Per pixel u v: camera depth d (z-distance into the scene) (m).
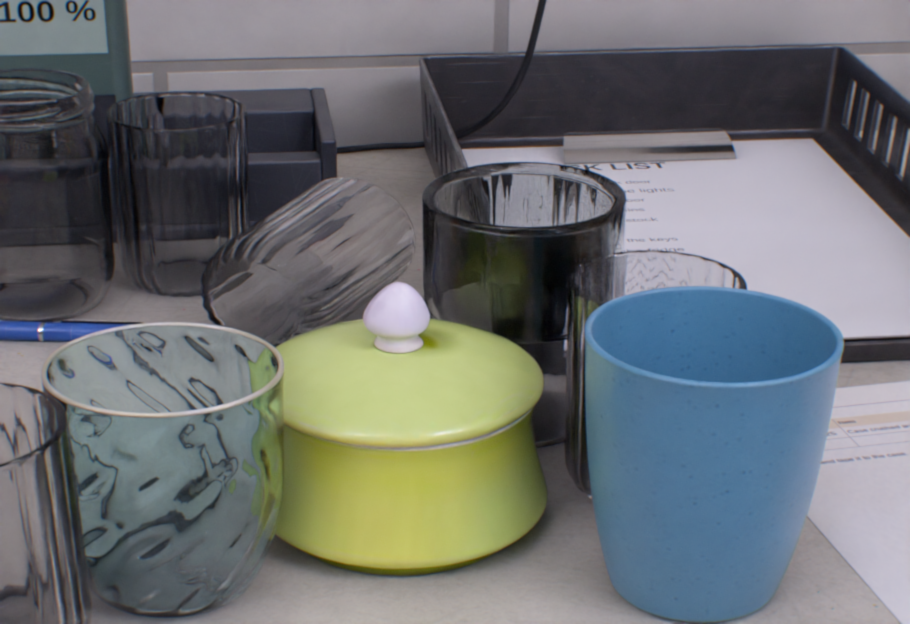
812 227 1.008
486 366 0.689
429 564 0.679
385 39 1.149
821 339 0.652
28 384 0.841
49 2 0.953
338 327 0.719
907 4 1.176
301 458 0.681
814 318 0.655
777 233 1.000
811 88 1.162
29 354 0.871
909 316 0.898
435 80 1.132
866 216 1.024
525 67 1.099
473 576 0.693
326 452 0.670
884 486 0.758
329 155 0.989
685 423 0.611
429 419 0.661
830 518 0.733
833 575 0.695
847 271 0.950
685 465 0.619
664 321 0.679
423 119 1.130
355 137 1.177
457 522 0.678
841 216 1.024
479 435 0.665
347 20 1.140
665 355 0.686
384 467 0.666
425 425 0.659
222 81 1.150
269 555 0.706
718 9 1.164
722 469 0.618
